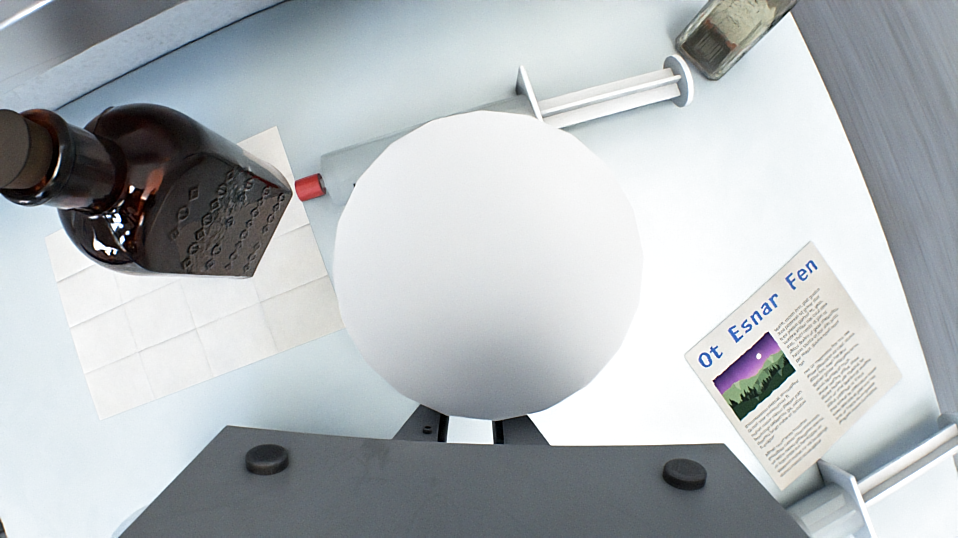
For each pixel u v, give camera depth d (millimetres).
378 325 134
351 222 135
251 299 297
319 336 294
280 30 306
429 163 136
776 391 283
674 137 294
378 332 134
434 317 133
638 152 294
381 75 302
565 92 298
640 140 295
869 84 382
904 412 279
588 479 68
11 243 305
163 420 295
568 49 299
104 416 296
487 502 63
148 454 294
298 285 296
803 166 290
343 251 135
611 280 132
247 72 305
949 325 378
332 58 304
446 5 303
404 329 133
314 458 72
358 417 291
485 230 134
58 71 279
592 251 133
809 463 278
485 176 135
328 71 303
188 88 306
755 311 286
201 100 305
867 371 281
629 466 71
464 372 132
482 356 132
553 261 133
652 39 298
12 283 304
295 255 297
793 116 292
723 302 288
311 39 305
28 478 296
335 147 300
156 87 307
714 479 67
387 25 304
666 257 290
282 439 76
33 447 297
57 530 293
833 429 280
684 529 56
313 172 300
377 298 134
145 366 297
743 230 289
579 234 133
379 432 290
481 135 135
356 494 63
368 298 134
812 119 292
